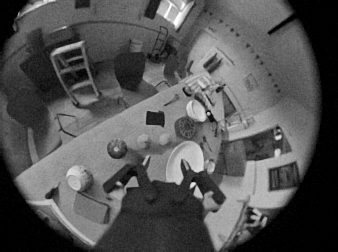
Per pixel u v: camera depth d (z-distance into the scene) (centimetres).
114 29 86.4
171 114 38.6
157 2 62.7
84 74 91.8
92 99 81.8
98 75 105.6
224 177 79.6
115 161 17.4
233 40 104.1
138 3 57.0
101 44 95.7
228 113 218.1
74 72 64.6
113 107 92.0
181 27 169.1
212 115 49.4
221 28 108.7
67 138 39.8
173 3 75.7
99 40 85.3
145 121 30.7
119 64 49.8
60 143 17.6
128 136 24.4
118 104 97.7
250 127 119.7
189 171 6.9
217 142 42.6
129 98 63.7
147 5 67.8
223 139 161.5
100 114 78.5
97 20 48.9
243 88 147.5
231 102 200.1
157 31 148.9
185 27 174.8
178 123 32.1
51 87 41.1
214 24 115.9
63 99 54.4
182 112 43.0
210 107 63.7
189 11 100.4
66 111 52.3
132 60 57.2
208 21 122.1
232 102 199.2
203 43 194.2
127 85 70.6
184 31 193.6
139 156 21.9
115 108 92.7
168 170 20.5
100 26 62.6
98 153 16.2
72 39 32.7
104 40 93.1
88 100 77.9
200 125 43.9
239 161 55.1
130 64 58.7
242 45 88.9
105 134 20.9
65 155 8.4
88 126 63.2
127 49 153.2
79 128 55.3
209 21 119.8
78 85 55.8
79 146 13.6
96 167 13.1
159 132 30.5
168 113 38.2
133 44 123.8
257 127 90.2
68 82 68.1
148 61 202.0
